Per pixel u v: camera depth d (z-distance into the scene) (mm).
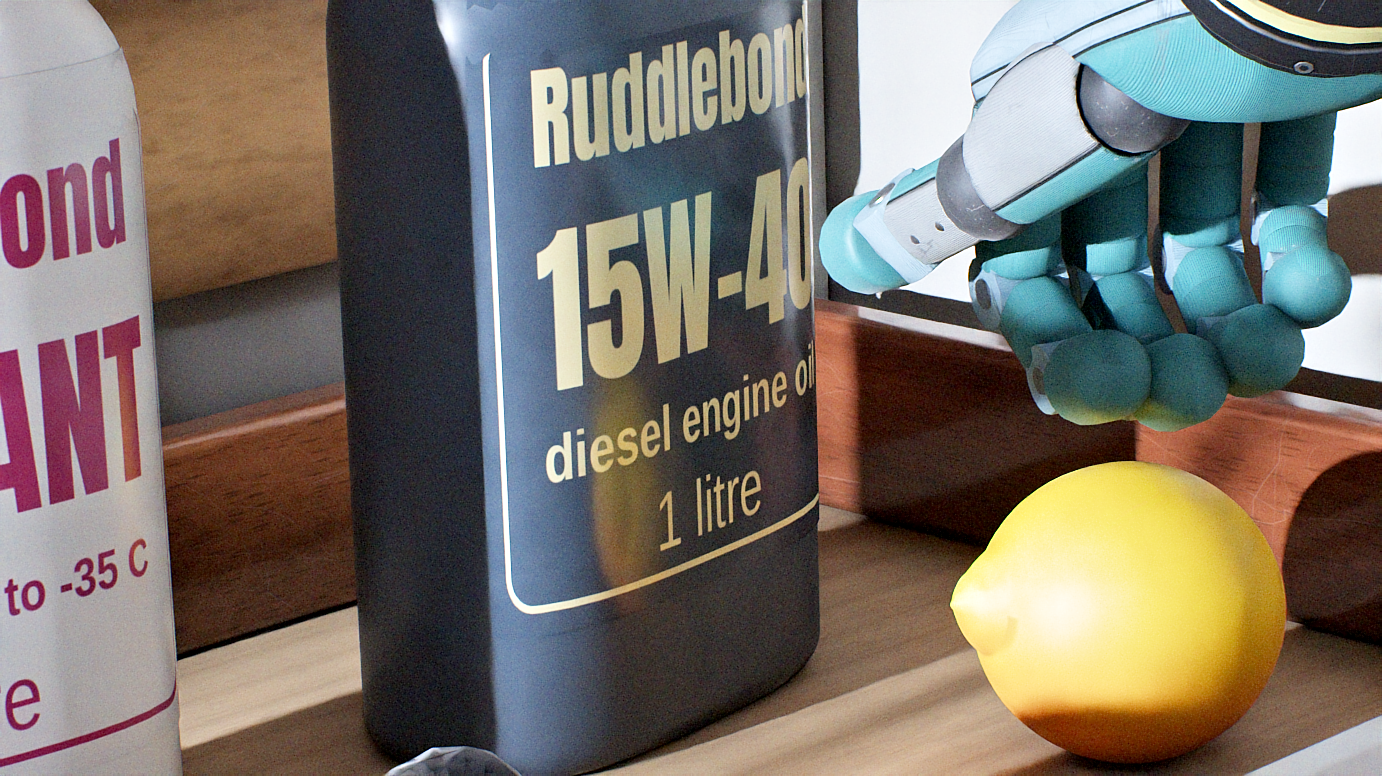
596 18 771
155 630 735
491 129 764
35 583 710
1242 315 769
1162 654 774
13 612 708
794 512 847
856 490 979
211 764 823
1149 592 773
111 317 714
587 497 791
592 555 794
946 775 804
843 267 801
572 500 789
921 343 954
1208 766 804
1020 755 814
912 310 1032
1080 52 717
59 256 702
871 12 1021
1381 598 868
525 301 774
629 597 803
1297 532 881
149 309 727
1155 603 773
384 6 769
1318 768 729
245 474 894
